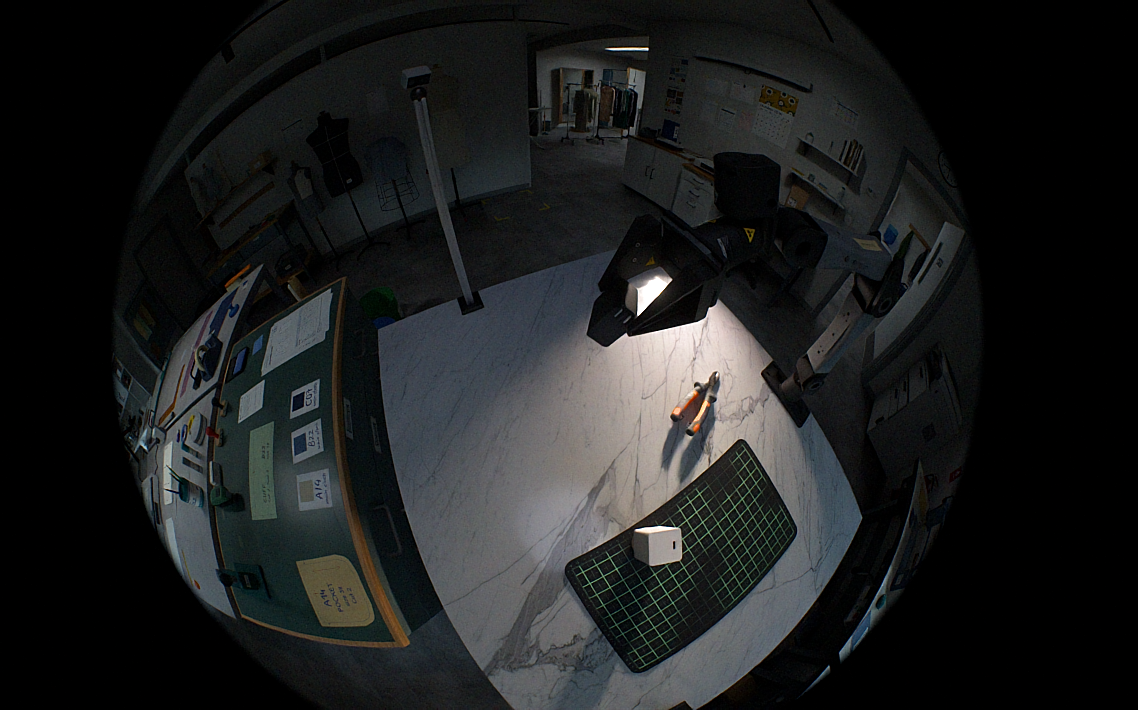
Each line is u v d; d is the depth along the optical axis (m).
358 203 2.205
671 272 0.288
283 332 0.560
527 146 2.686
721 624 0.203
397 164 1.889
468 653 0.564
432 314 0.644
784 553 0.262
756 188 0.177
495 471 0.422
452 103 1.653
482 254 2.214
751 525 0.321
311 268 2.300
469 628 0.239
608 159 4.123
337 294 0.655
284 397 0.438
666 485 0.398
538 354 0.572
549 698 0.138
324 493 0.326
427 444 0.446
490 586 0.296
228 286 0.694
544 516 0.376
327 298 0.641
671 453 0.434
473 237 2.394
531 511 0.381
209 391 0.392
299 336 0.551
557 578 0.308
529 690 0.152
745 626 0.181
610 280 0.299
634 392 0.515
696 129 2.164
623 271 0.294
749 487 0.370
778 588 0.213
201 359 0.382
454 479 0.410
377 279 2.067
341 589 0.215
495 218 2.617
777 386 0.492
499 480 0.413
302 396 0.445
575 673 0.181
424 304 1.856
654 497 0.387
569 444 0.454
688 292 0.210
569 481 0.413
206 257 1.438
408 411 0.485
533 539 0.351
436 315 0.642
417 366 0.550
